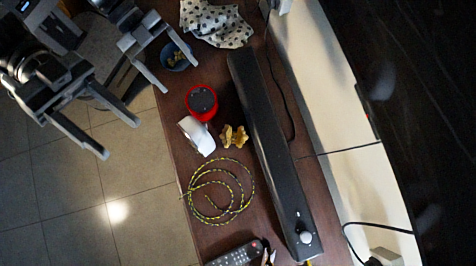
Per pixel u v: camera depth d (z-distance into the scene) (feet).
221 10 2.564
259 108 2.152
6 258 3.693
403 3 0.678
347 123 1.668
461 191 0.653
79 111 4.252
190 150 2.291
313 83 2.024
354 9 0.926
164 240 3.818
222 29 2.395
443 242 0.770
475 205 0.599
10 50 0.946
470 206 0.621
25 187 3.975
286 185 2.019
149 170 4.040
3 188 3.965
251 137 2.313
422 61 0.686
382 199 1.482
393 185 1.329
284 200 1.995
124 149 4.112
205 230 2.149
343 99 1.624
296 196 2.001
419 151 0.811
